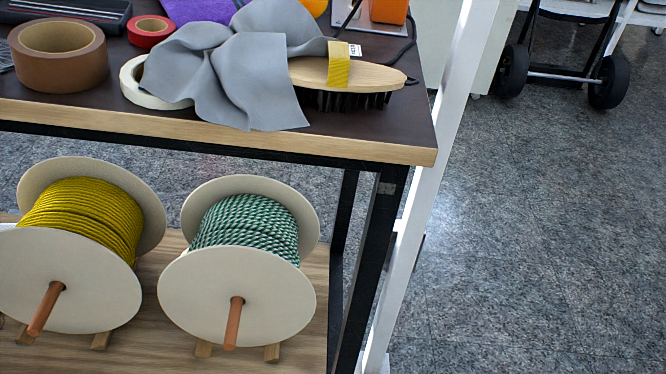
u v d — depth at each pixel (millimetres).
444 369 1459
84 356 1140
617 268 1825
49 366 1115
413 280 1670
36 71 643
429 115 736
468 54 856
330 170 2003
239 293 1088
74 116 656
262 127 660
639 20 2754
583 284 1751
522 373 1483
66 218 1056
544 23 3252
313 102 722
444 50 2329
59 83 654
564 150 2297
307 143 678
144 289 1277
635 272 1822
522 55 2402
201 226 1184
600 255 1860
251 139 674
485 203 1980
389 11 897
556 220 1962
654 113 2624
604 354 1565
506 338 1559
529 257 1808
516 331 1581
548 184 2112
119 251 1092
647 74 2922
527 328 1595
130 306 1114
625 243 1921
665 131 2514
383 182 745
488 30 831
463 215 1917
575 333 1605
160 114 659
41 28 691
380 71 715
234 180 1164
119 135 700
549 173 2165
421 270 1704
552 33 3161
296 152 687
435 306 1608
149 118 657
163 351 1169
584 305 1688
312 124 685
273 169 1965
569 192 2092
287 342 1223
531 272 1760
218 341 1186
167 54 714
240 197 1175
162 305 1112
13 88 658
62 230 986
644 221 2022
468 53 855
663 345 1617
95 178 1159
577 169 2209
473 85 2431
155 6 861
